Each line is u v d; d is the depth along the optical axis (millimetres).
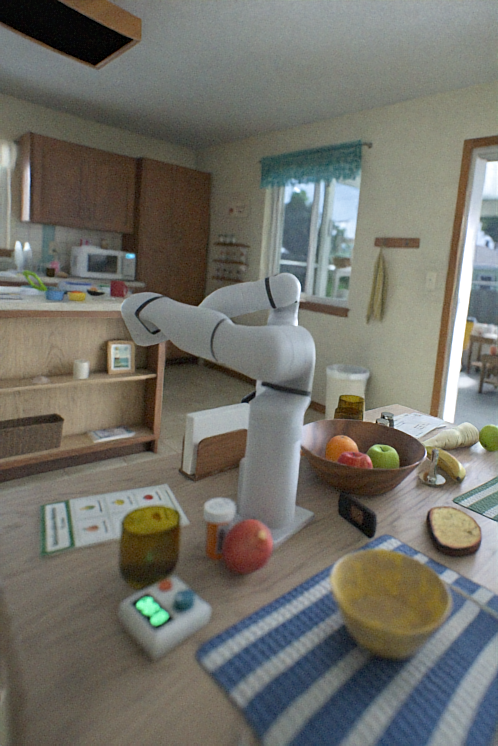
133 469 951
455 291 3023
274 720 462
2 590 609
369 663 530
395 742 459
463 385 5547
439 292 3093
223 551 650
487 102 2844
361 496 929
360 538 781
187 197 4869
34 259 4379
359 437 1112
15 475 2350
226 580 646
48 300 2333
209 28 2515
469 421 4102
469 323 6811
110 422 2772
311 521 819
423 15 2198
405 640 503
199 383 4490
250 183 4608
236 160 4777
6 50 3222
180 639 530
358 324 3606
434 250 3118
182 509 818
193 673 502
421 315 3194
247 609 595
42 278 3897
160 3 2335
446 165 3050
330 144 3809
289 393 755
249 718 464
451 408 3154
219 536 682
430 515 842
